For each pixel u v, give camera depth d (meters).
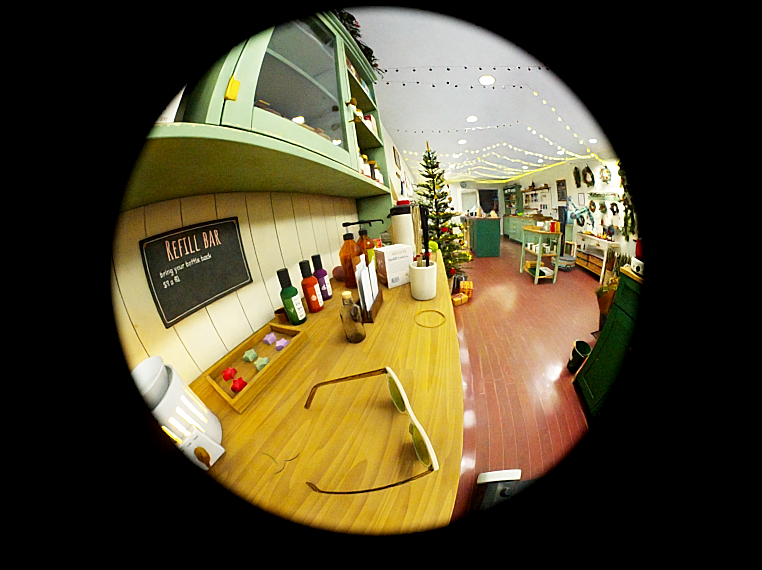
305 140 0.249
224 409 0.138
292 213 0.503
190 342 0.189
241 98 0.102
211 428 0.083
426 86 0.982
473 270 2.843
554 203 2.790
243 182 0.265
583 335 0.745
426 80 0.887
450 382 0.192
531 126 1.208
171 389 0.060
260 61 0.085
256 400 0.173
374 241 0.744
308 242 0.584
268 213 0.411
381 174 0.875
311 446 0.119
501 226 6.135
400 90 1.072
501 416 0.581
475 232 3.514
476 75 0.665
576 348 0.610
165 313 0.143
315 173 0.359
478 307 1.735
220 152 0.129
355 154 0.462
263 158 0.203
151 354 0.092
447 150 2.835
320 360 0.268
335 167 0.357
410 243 0.805
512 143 1.978
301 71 0.200
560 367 0.653
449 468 0.081
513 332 1.210
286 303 0.362
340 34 0.231
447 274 1.904
